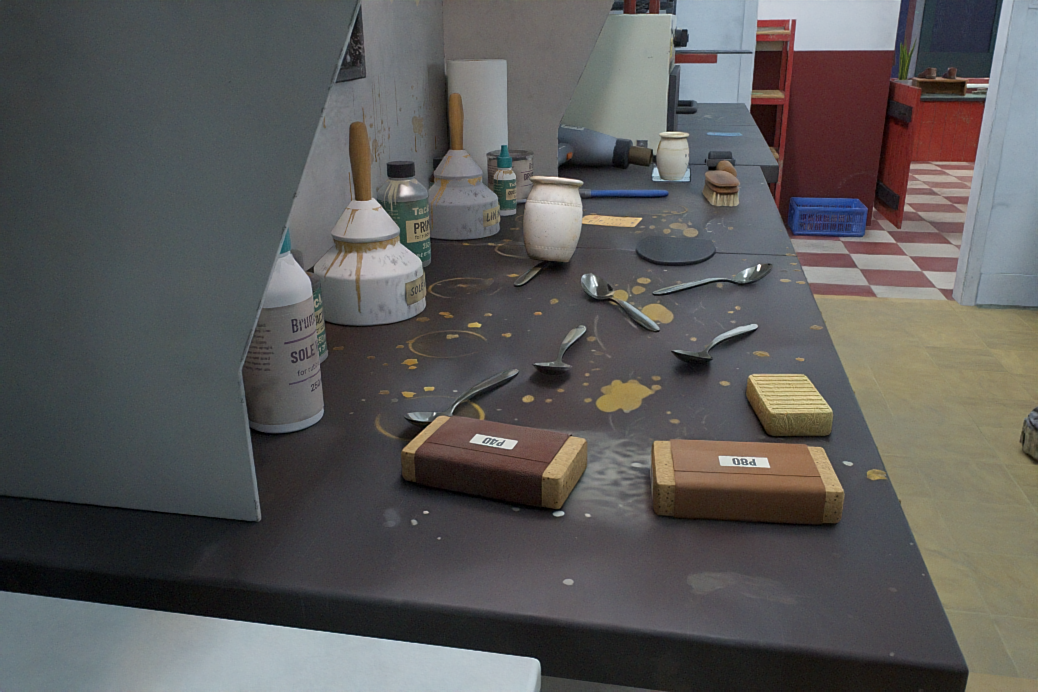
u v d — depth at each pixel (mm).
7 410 532
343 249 867
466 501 547
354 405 687
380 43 1265
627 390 707
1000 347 3292
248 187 450
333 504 545
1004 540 2077
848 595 454
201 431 510
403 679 399
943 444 2547
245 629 433
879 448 2527
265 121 435
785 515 514
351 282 850
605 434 634
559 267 1068
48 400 523
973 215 3671
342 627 465
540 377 737
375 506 543
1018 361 3157
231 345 485
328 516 532
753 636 425
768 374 682
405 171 1032
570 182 1021
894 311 3710
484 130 1505
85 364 509
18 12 440
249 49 424
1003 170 3569
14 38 446
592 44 1531
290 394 629
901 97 4846
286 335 614
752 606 446
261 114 435
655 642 430
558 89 1569
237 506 524
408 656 414
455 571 477
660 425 647
